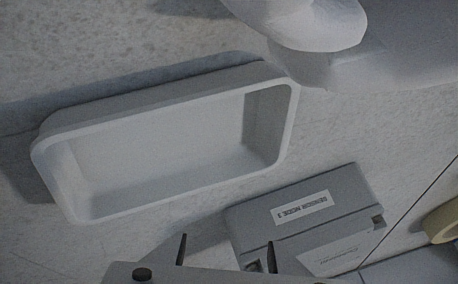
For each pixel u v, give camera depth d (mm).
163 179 322
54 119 240
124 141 286
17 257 356
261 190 412
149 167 317
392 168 478
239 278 162
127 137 284
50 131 230
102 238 379
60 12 204
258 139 334
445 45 203
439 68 201
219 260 512
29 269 377
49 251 366
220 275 163
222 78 259
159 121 282
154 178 321
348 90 210
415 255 790
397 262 778
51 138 229
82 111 243
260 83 253
